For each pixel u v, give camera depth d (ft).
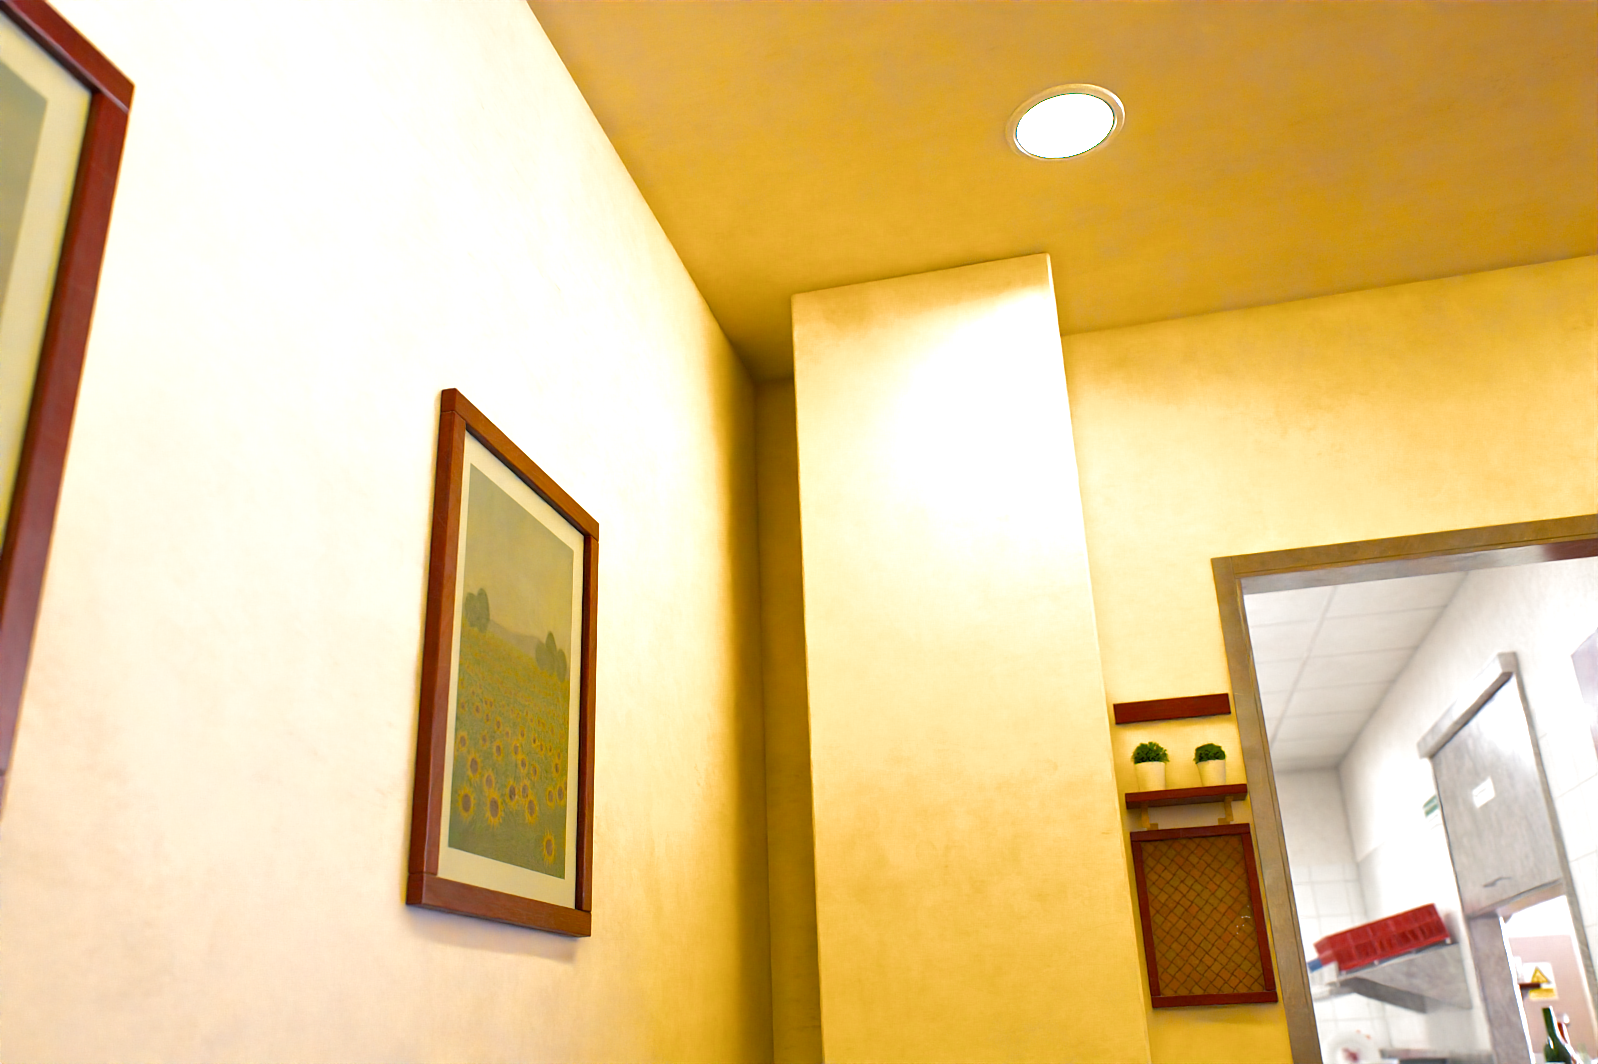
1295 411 10.202
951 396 9.489
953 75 7.940
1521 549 9.484
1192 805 9.366
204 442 4.100
